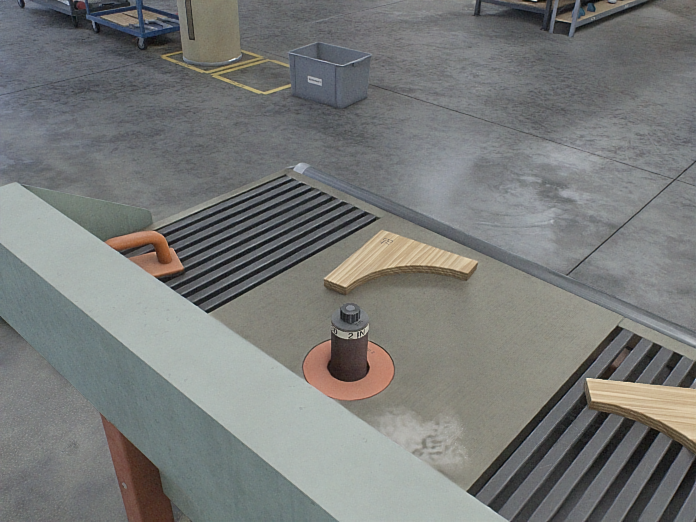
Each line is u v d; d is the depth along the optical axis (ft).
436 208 10.802
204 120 13.757
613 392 2.983
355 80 14.541
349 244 4.099
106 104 14.391
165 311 2.577
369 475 1.947
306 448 2.026
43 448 6.474
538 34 20.379
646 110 14.940
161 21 18.804
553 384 3.100
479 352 3.278
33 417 6.806
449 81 16.319
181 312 2.574
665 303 8.756
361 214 4.448
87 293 2.662
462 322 3.475
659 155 12.838
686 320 8.458
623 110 14.902
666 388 3.014
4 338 7.829
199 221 4.344
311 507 1.898
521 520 2.902
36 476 6.196
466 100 15.193
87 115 13.825
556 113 14.632
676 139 13.544
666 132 13.852
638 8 23.846
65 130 13.126
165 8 21.994
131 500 3.613
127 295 2.658
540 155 12.694
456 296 3.668
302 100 14.915
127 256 3.923
